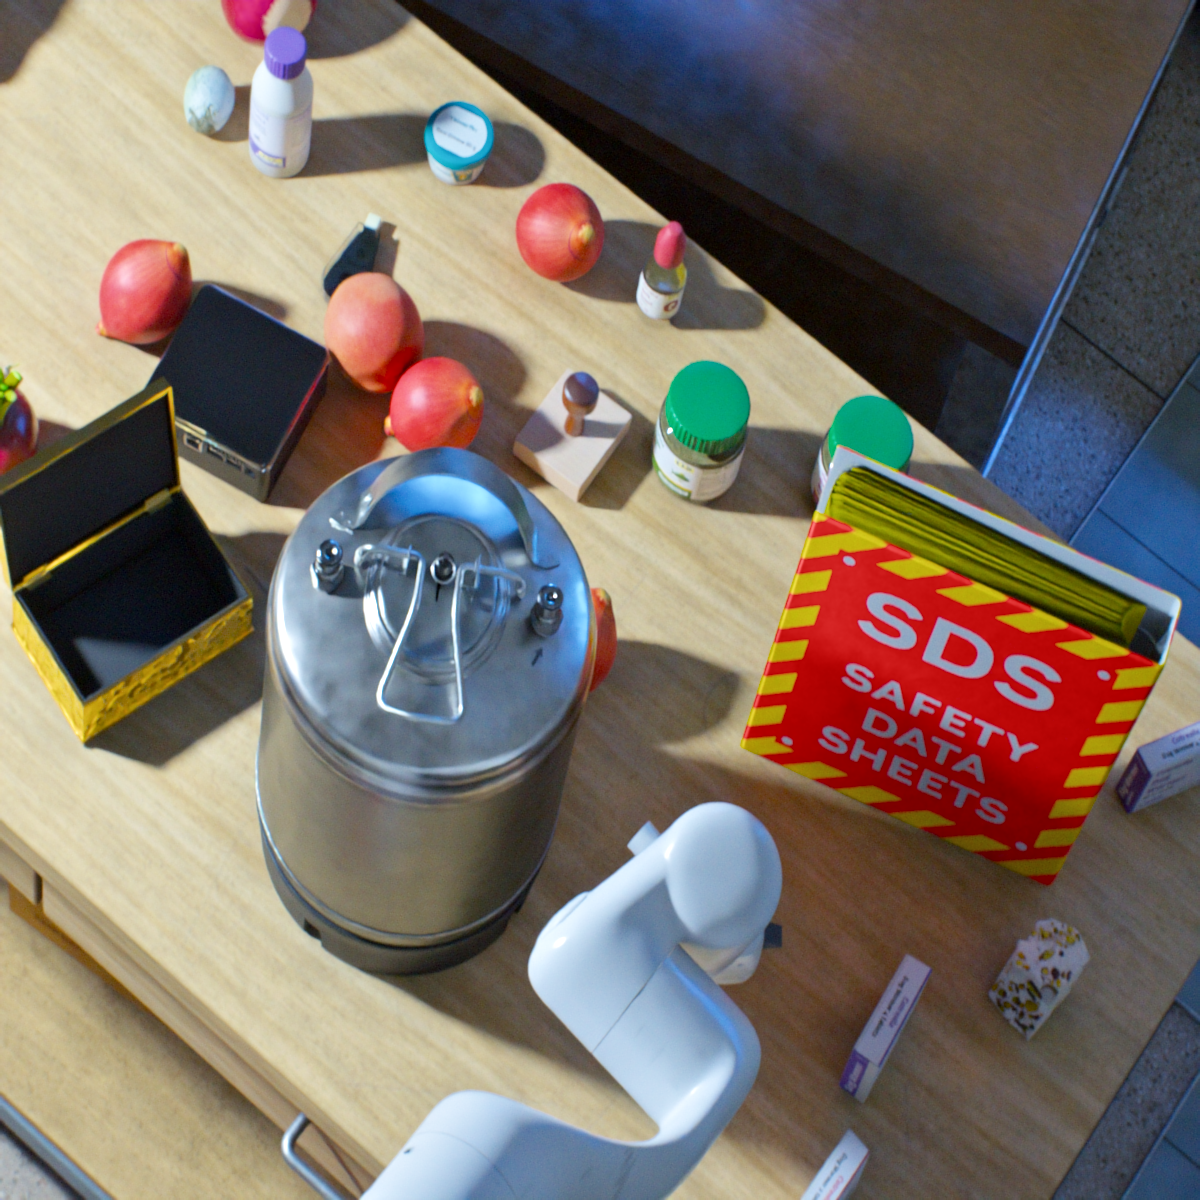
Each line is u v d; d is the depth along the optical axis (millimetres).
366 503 2184
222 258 2625
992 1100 2393
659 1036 1830
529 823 2240
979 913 2459
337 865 2248
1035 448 3693
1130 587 2246
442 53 2744
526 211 2614
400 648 2119
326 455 2557
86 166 2646
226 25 2727
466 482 2211
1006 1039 2416
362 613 2147
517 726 2139
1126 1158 3327
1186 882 2494
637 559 2554
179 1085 3014
